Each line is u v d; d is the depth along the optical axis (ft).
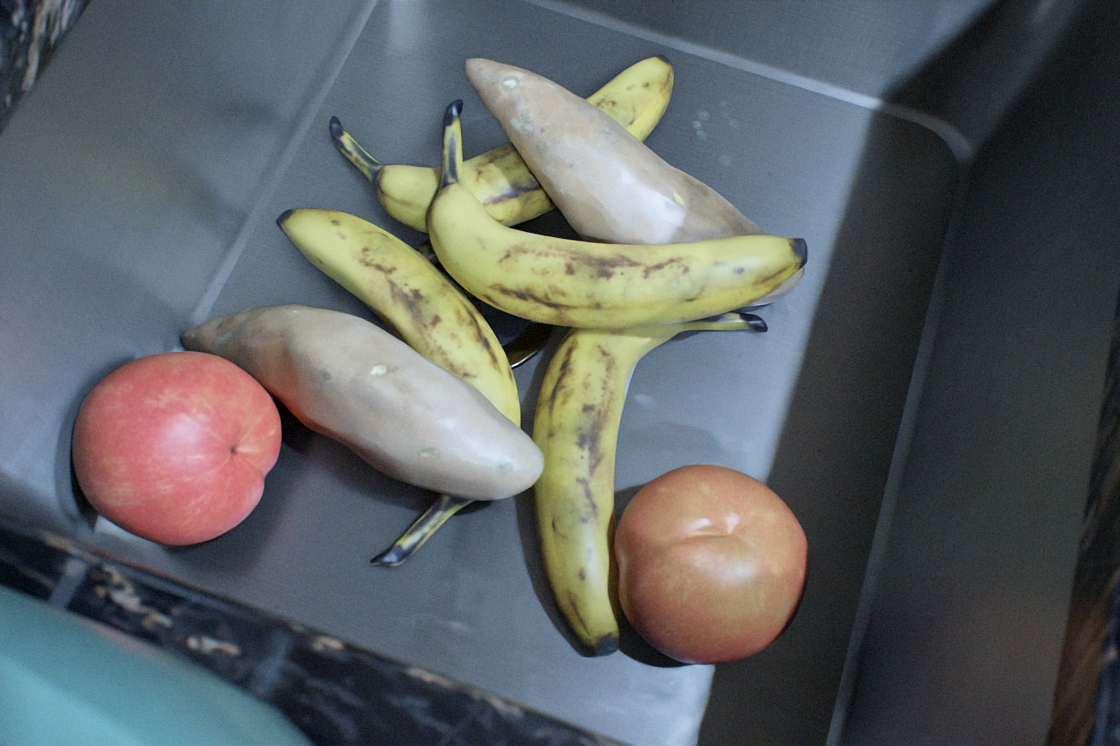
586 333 1.641
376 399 1.438
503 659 1.551
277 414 1.543
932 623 1.349
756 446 1.700
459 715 0.846
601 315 1.569
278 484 1.637
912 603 1.445
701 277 1.539
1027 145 1.666
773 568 1.380
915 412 1.726
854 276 1.832
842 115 1.964
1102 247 1.244
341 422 1.465
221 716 0.564
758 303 1.738
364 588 1.581
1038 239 1.467
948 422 1.564
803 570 1.428
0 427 1.334
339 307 1.760
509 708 0.853
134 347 1.592
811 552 1.637
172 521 1.419
